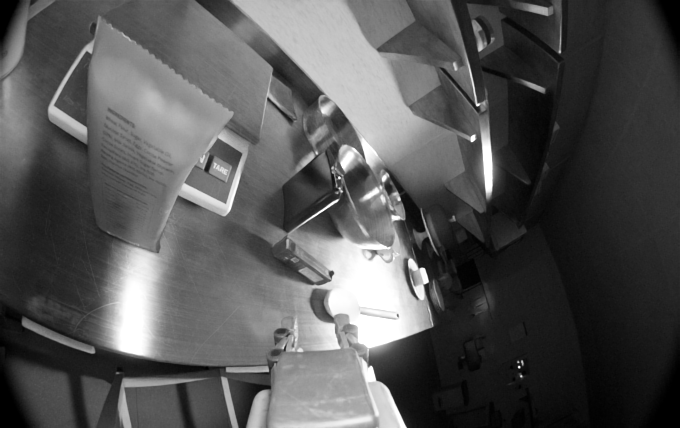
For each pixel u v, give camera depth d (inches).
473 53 13.61
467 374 102.91
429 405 95.62
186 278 7.63
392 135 35.60
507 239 61.42
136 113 2.35
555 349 71.32
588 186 42.51
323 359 2.68
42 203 2.57
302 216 13.48
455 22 11.91
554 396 59.46
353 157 22.60
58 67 2.95
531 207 77.11
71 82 3.16
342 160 21.88
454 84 21.97
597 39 15.67
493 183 53.59
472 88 16.66
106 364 15.06
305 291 13.62
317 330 12.93
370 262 23.43
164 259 7.05
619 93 16.93
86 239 4.19
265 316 10.33
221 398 28.92
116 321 4.35
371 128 33.83
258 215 12.89
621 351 22.85
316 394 2.02
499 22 19.73
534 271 96.99
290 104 22.41
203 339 7.12
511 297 102.53
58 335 4.09
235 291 9.51
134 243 5.09
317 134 22.14
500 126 36.21
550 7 9.38
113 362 16.27
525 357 80.67
